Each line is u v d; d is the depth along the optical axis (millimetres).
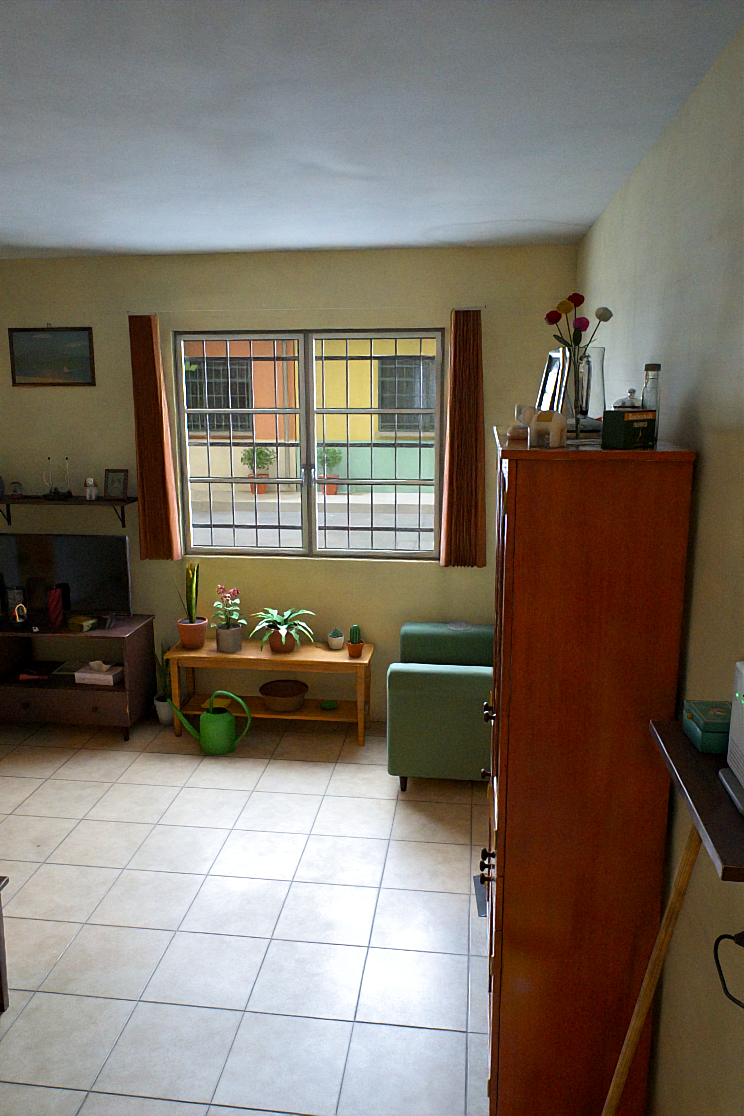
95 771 4019
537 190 2797
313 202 2971
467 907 2977
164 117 1987
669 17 1445
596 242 3313
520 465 1717
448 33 1508
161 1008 2509
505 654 1803
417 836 3437
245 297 4214
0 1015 2485
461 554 4256
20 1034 2412
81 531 4585
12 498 4444
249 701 4488
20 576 4399
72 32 1495
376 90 1807
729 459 1501
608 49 1586
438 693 3638
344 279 4134
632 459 1671
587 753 1823
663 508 1697
